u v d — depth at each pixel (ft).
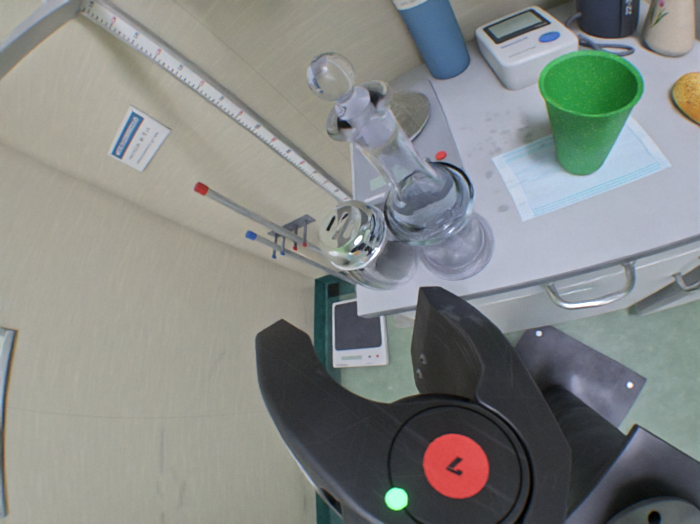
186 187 2.402
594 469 0.619
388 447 0.213
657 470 0.364
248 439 2.946
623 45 0.704
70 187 1.962
